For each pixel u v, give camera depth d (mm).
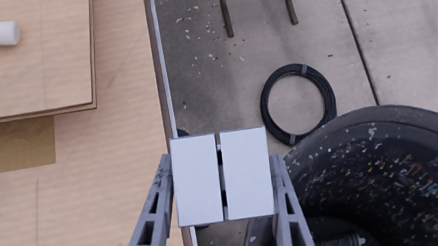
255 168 163
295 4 1590
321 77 1465
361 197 1141
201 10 1580
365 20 1570
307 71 1476
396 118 821
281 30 1554
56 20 451
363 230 1317
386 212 1148
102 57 496
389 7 1589
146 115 474
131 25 507
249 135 165
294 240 159
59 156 459
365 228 1303
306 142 777
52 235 432
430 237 1043
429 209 992
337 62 1514
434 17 1577
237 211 162
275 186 169
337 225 1328
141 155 460
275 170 175
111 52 497
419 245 1104
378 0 1598
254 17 1571
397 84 1488
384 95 1474
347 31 1554
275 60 1515
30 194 446
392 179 998
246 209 161
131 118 473
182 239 433
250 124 1440
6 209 440
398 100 1468
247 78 1493
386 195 1077
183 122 1442
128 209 441
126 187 449
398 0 1599
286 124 1440
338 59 1518
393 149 880
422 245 1090
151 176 452
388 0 1599
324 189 1083
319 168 899
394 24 1565
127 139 465
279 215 157
